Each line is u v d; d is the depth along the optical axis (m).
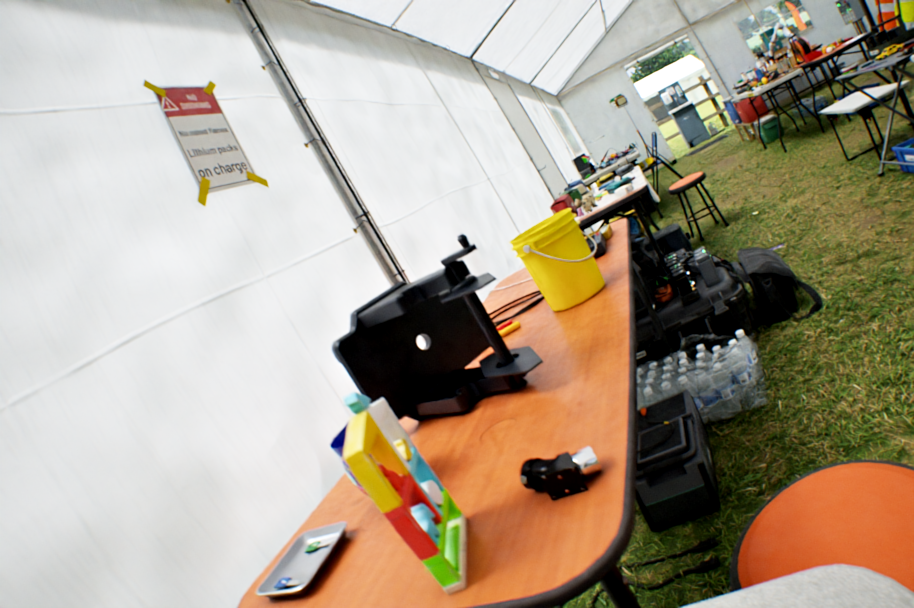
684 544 1.260
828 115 3.256
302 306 1.180
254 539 0.794
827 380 1.453
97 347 0.702
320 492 0.975
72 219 0.737
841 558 0.510
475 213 2.477
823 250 2.337
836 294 1.895
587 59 9.244
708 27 8.293
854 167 3.118
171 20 1.146
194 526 0.711
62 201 0.729
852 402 1.299
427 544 0.471
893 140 3.117
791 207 3.234
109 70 0.911
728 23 8.141
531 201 3.583
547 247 1.215
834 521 0.561
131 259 0.825
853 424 1.221
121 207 0.843
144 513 0.647
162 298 0.856
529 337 1.218
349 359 1.008
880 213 2.251
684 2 8.310
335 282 1.329
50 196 0.710
